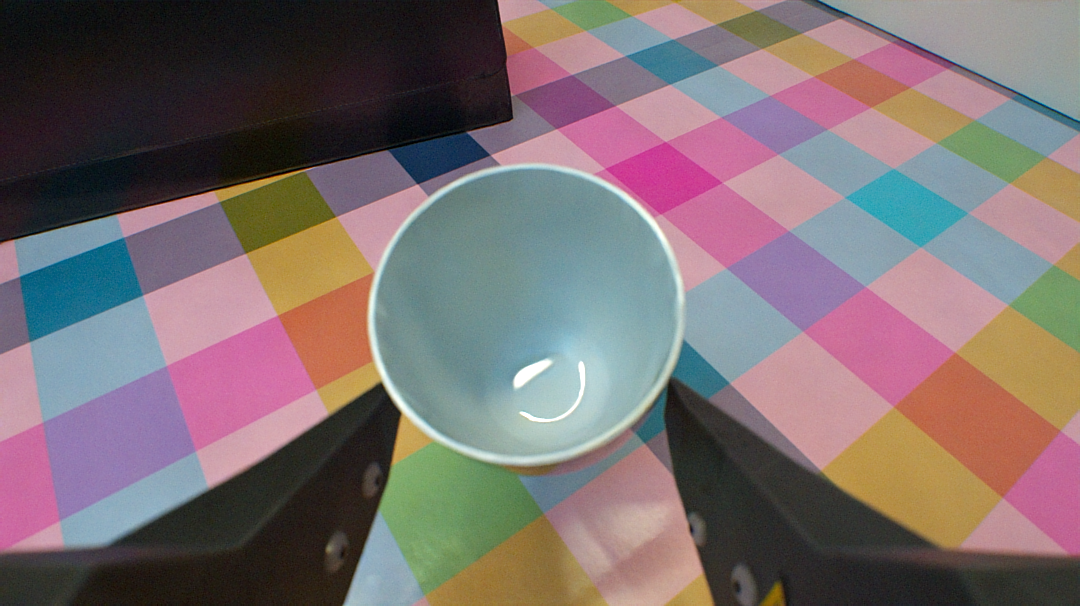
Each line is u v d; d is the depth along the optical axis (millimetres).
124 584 52
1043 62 389
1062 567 50
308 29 282
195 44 266
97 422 232
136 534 70
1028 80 401
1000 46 406
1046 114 393
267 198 322
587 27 460
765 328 269
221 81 281
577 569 200
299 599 84
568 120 375
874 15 468
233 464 222
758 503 84
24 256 290
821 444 232
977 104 399
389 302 111
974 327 272
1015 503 217
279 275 285
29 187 282
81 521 207
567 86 402
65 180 287
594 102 390
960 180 344
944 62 437
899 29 457
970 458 229
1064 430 237
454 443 95
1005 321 274
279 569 78
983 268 297
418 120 345
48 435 228
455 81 331
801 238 308
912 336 267
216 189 326
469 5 305
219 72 278
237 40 272
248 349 256
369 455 105
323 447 92
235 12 265
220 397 241
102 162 289
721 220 316
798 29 466
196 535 70
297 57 288
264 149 319
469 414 154
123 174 297
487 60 330
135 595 53
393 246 107
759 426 237
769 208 323
